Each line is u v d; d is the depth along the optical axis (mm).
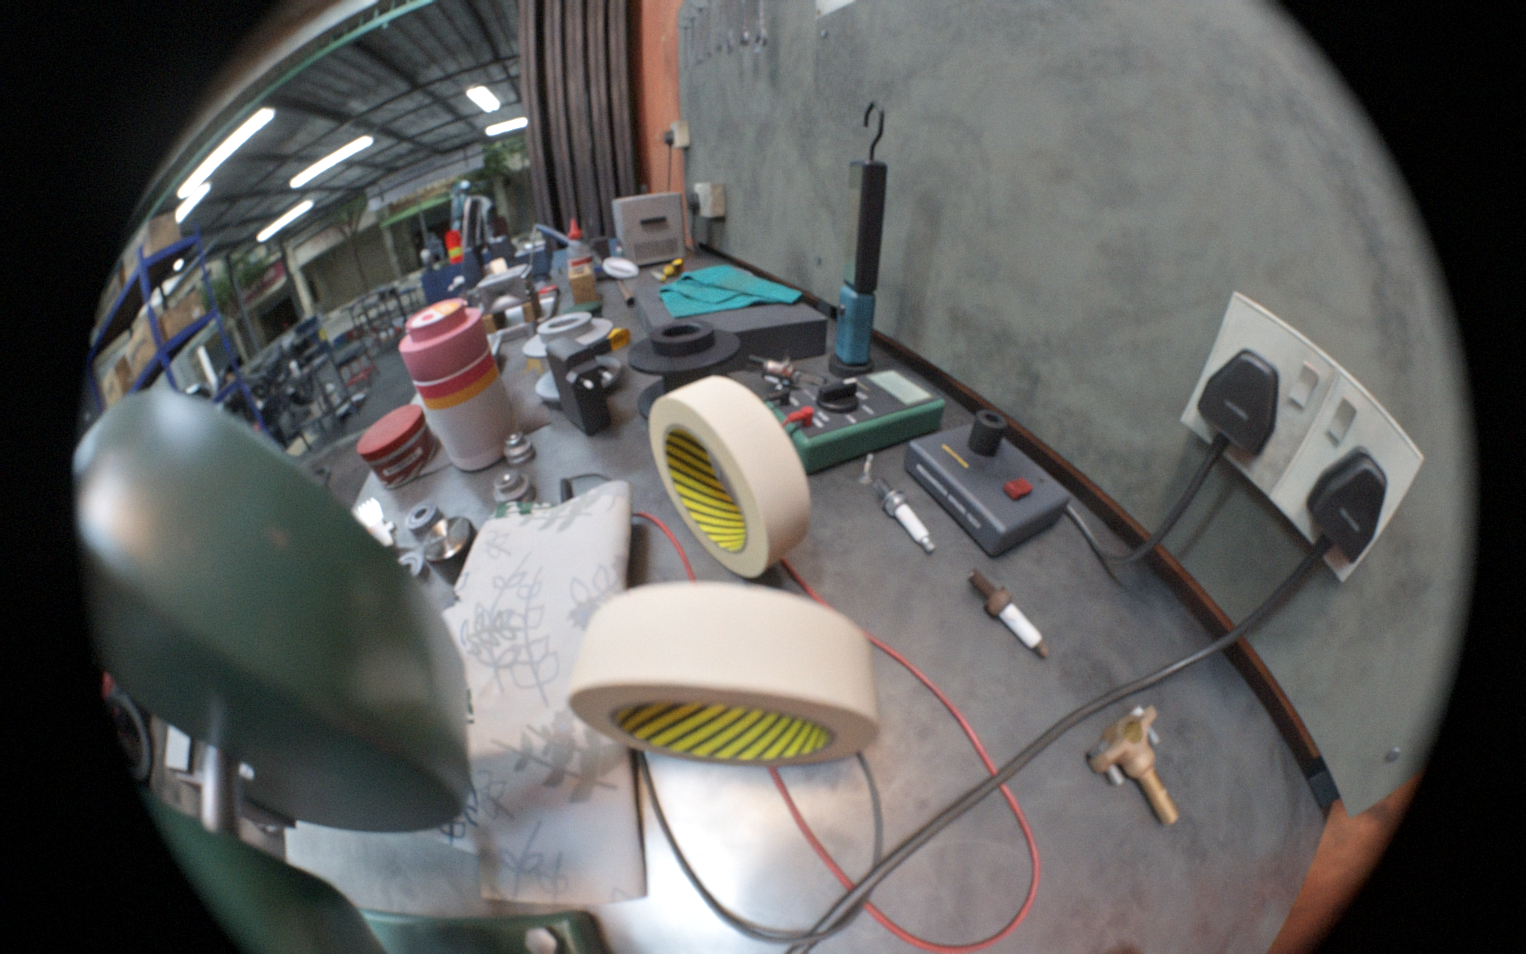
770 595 116
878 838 139
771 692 96
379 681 56
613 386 446
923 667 206
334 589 53
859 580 251
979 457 296
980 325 340
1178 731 149
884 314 467
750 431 186
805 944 100
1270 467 116
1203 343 158
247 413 1688
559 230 2044
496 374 313
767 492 186
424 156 3953
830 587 247
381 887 82
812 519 290
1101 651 200
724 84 613
